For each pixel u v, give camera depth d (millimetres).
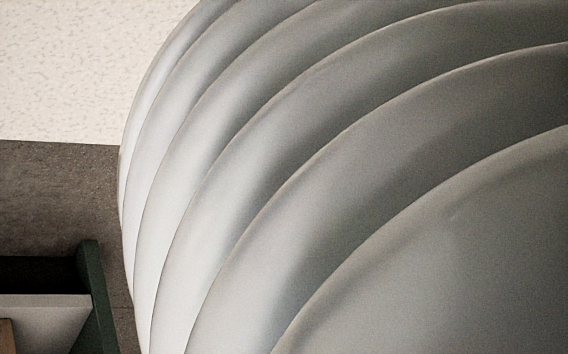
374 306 78
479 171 82
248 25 145
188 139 131
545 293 77
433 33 112
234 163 114
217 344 98
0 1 328
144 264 134
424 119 96
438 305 77
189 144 131
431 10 128
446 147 94
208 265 114
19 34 339
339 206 95
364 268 81
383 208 94
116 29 346
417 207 82
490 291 77
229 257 101
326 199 96
